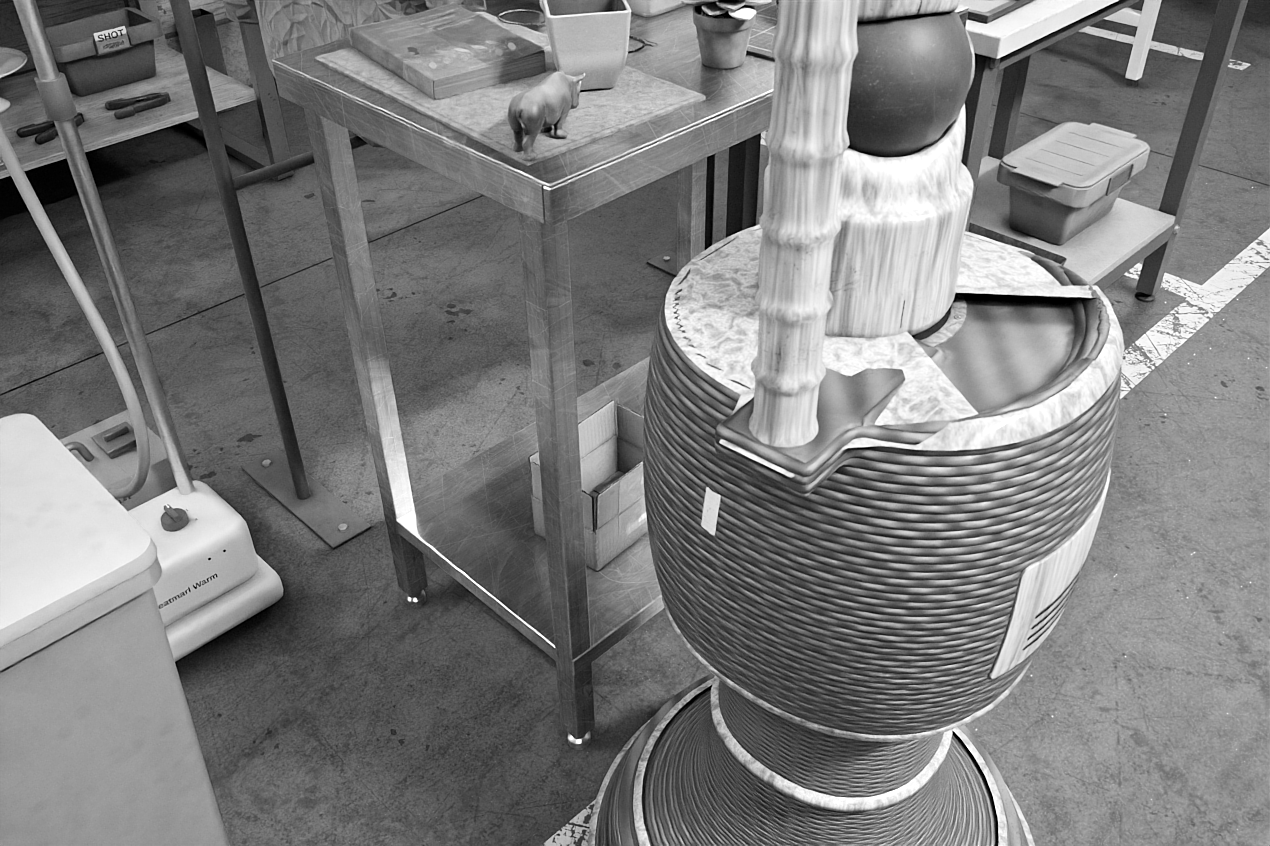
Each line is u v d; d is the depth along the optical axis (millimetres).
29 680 927
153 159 3313
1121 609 1835
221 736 1667
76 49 2936
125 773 1051
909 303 857
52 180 3210
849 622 876
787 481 772
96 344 2522
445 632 1822
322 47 1377
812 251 686
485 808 1562
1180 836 1509
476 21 1354
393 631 1825
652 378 948
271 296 2675
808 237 677
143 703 1027
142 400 2348
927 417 798
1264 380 2333
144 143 3407
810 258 689
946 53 774
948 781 1277
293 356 2469
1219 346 2435
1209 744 1624
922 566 831
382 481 1710
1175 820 1528
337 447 2210
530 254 1156
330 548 1983
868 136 796
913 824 1192
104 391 2376
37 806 994
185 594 1725
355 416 2290
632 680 1736
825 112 633
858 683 919
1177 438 2186
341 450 2203
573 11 1243
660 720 1443
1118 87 3623
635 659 1770
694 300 942
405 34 1331
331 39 1742
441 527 1724
